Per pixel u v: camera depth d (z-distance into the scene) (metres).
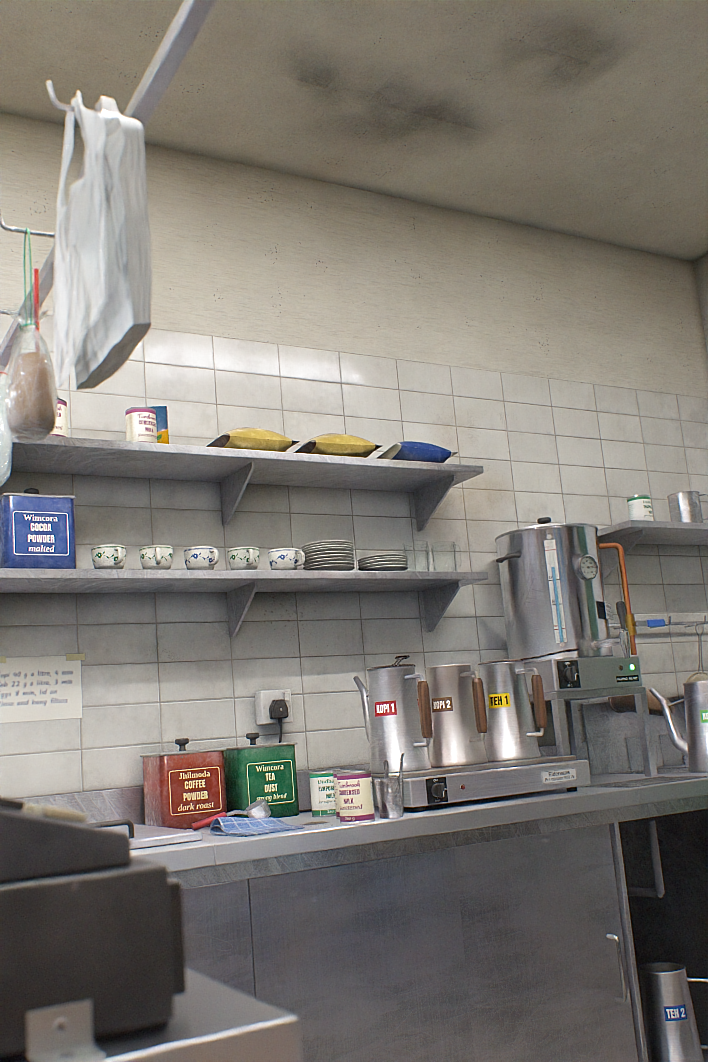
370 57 2.593
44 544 2.324
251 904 1.996
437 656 3.005
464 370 3.276
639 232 3.661
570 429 3.449
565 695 2.771
